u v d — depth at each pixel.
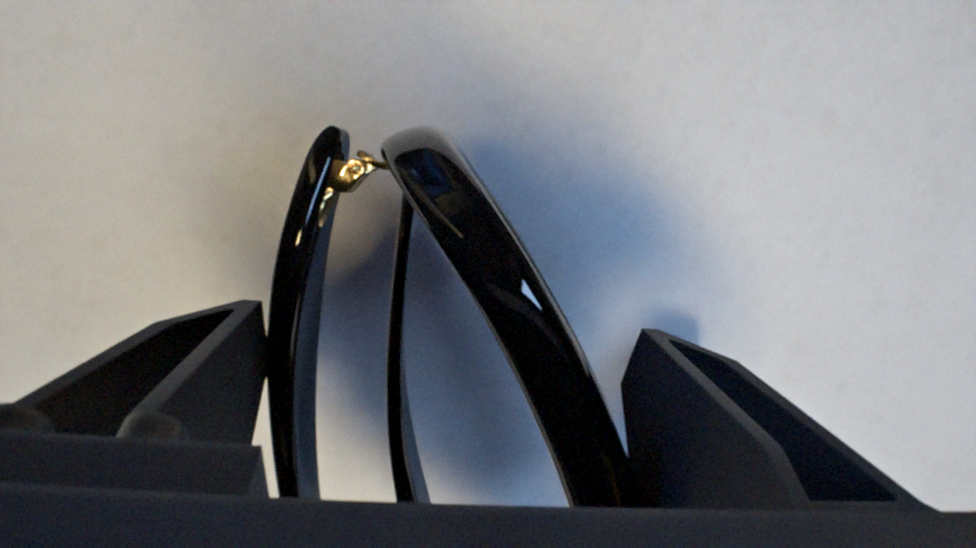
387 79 0.172
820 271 0.189
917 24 0.179
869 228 0.188
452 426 0.190
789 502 0.058
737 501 0.068
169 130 0.171
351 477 0.190
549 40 0.173
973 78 0.183
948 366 0.198
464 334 0.185
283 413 0.099
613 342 0.189
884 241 0.189
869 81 0.181
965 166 0.187
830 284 0.190
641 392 0.099
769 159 0.183
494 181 0.179
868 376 0.196
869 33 0.179
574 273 0.185
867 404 0.198
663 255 0.185
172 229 0.175
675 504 0.083
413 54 0.172
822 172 0.185
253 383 0.092
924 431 0.201
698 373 0.083
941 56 0.181
